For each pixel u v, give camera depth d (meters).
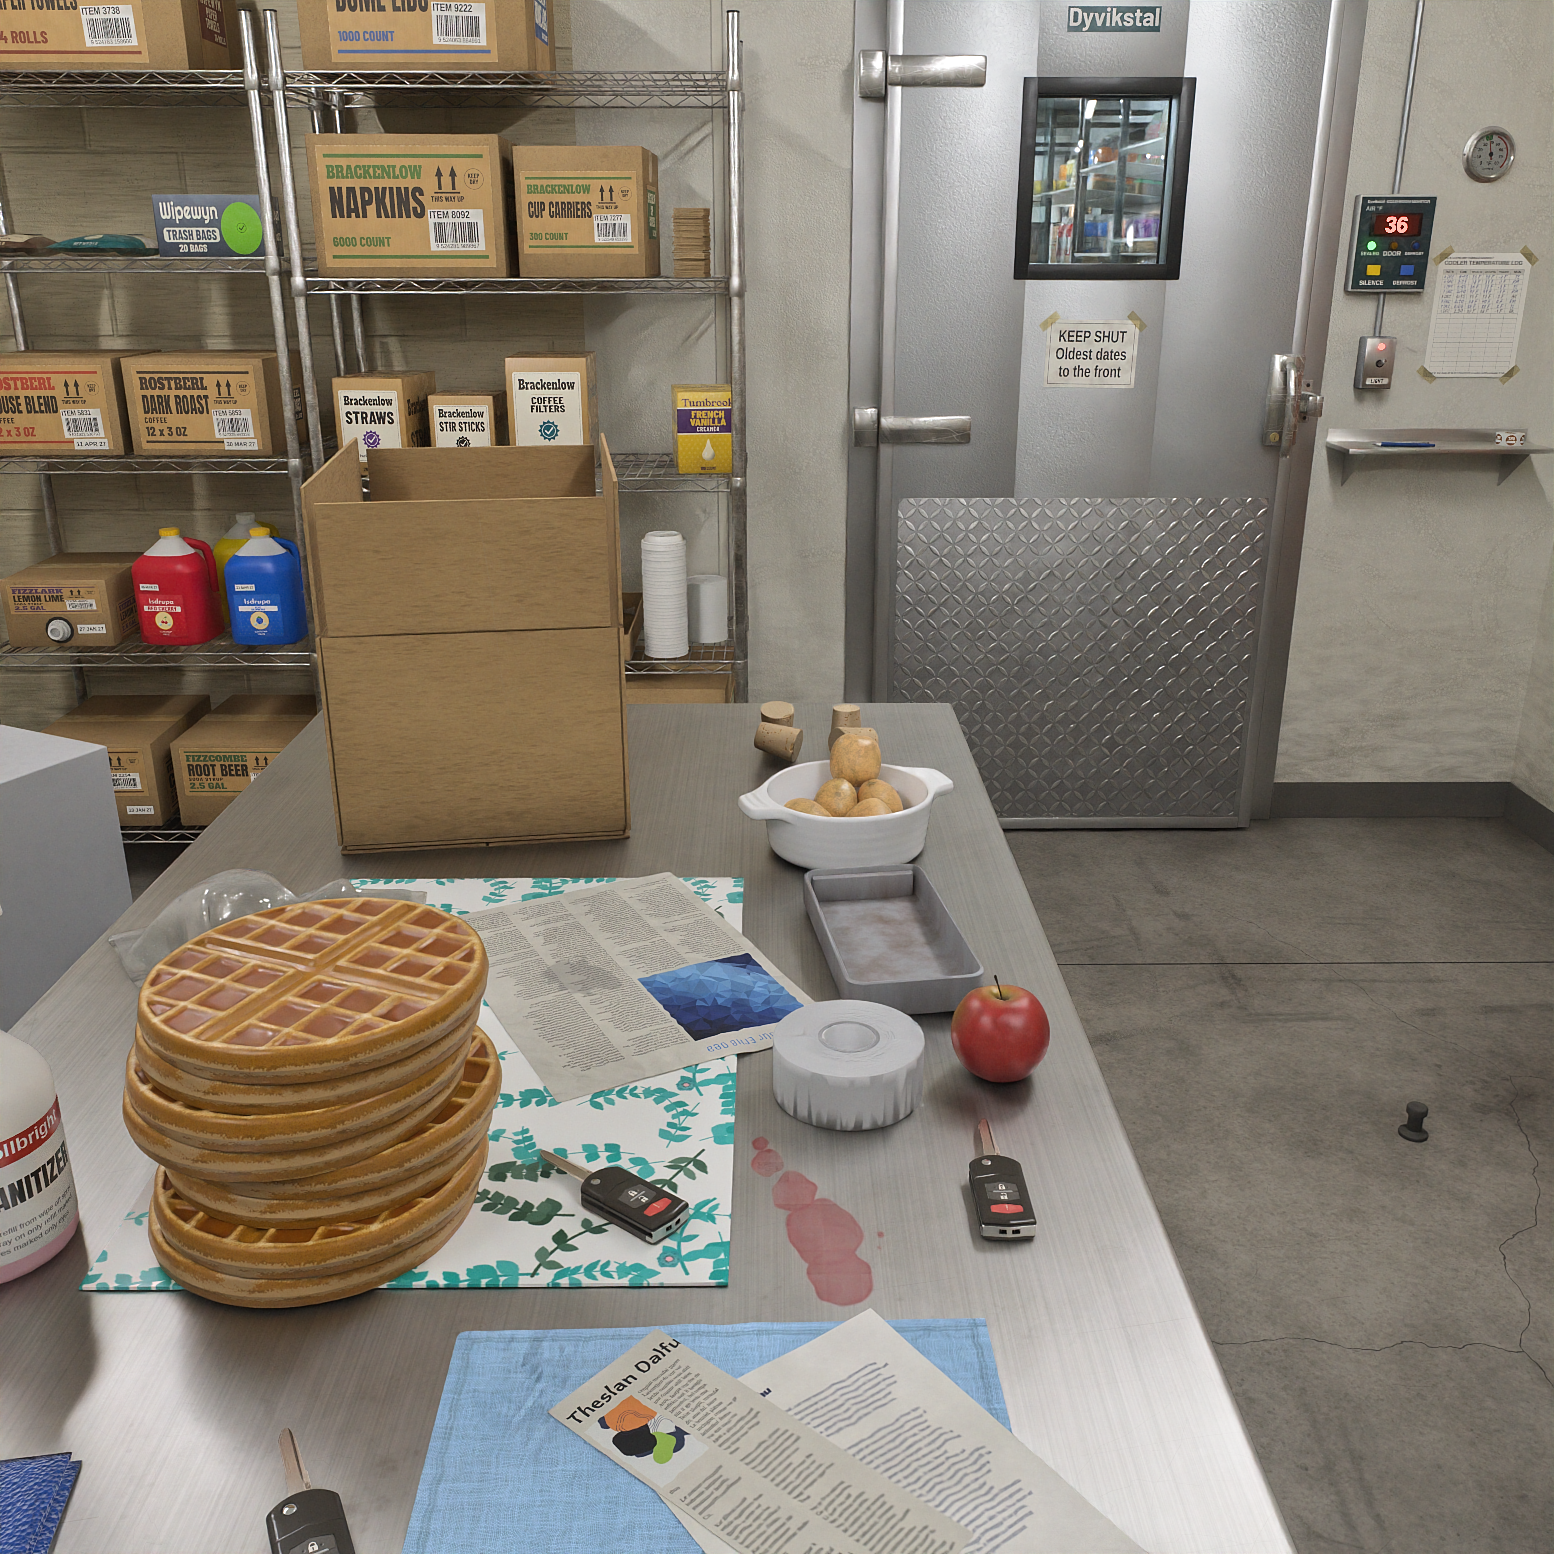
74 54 2.796
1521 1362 1.940
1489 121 3.253
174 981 0.748
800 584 3.590
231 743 3.264
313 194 2.880
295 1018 0.714
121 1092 0.923
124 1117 0.741
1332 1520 1.698
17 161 3.245
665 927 1.140
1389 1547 1.662
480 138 2.860
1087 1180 0.836
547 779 1.290
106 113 3.214
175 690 3.663
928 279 3.254
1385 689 3.700
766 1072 0.946
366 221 2.901
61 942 1.690
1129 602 3.506
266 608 3.182
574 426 3.078
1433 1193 2.289
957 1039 0.926
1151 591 3.498
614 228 2.930
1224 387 3.341
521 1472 0.634
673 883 1.222
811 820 1.221
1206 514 3.436
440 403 3.082
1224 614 3.519
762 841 1.318
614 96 3.215
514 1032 0.988
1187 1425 0.661
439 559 1.211
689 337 3.389
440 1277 0.752
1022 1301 0.739
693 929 1.138
